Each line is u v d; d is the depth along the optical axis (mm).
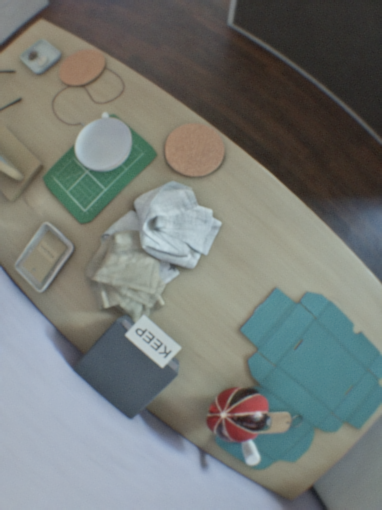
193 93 1337
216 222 524
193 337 515
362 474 515
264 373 506
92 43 1369
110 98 550
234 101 1334
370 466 516
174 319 517
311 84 1346
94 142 523
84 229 529
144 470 329
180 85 1341
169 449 427
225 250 526
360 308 518
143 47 1362
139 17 1384
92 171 534
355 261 525
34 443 238
